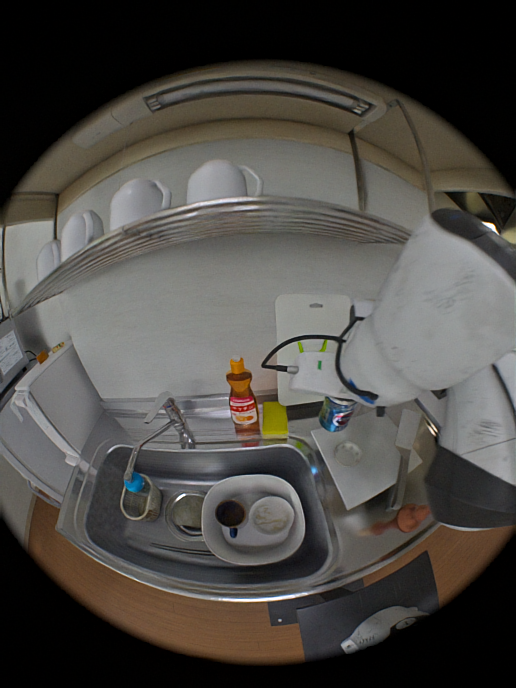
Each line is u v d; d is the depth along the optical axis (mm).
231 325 416
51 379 272
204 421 487
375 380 115
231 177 118
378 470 313
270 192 254
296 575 159
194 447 412
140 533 274
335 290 391
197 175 109
